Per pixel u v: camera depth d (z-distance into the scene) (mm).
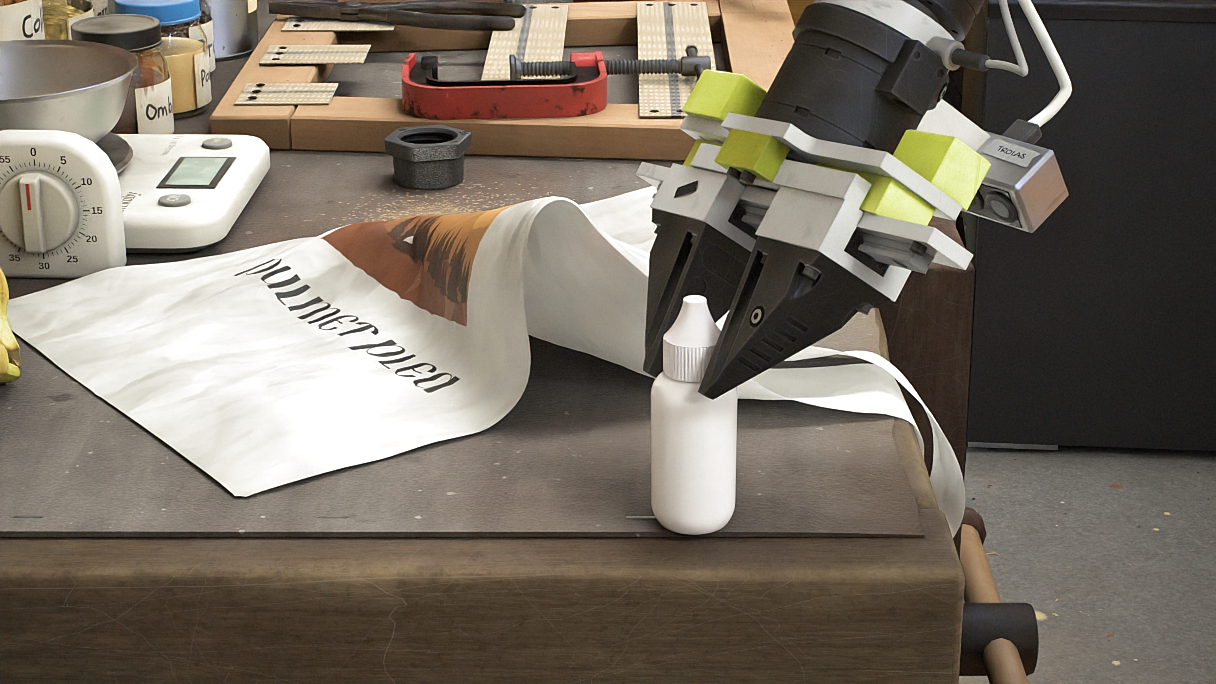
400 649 852
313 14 1592
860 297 813
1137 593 2736
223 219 1182
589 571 842
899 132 846
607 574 841
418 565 847
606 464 927
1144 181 2969
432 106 1347
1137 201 2980
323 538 869
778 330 818
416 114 1354
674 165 901
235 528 871
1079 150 2964
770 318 813
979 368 3086
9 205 1123
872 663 853
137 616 848
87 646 853
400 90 1503
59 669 857
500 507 888
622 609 845
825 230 799
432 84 1370
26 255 1141
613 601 844
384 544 864
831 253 800
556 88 1346
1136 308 3032
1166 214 2982
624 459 932
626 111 1365
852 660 852
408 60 1401
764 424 966
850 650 851
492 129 1347
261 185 1300
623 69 1417
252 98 1388
